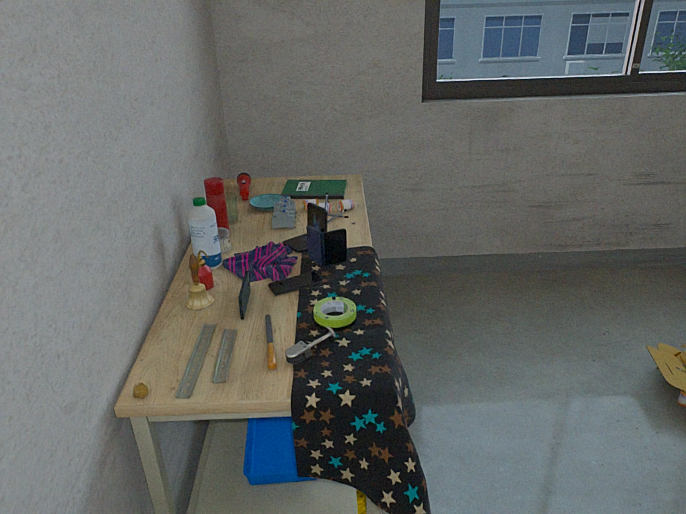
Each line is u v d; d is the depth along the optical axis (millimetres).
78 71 1250
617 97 2928
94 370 1276
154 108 1778
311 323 1593
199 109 2383
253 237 2092
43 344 1061
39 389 1041
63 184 1162
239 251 1997
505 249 3319
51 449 1076
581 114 2964
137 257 1578
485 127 2980
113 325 1393
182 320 1629
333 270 1853
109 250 1385
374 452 1338
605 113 2965
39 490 1028
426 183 3115
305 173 3067
